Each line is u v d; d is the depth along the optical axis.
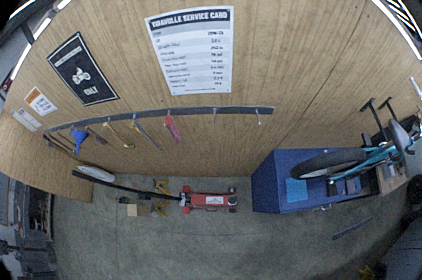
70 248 1.125
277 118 0.637
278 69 0.388
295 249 1.354
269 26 0.261
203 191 1.721
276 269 1.258
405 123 0.413
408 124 0.389
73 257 1.057
